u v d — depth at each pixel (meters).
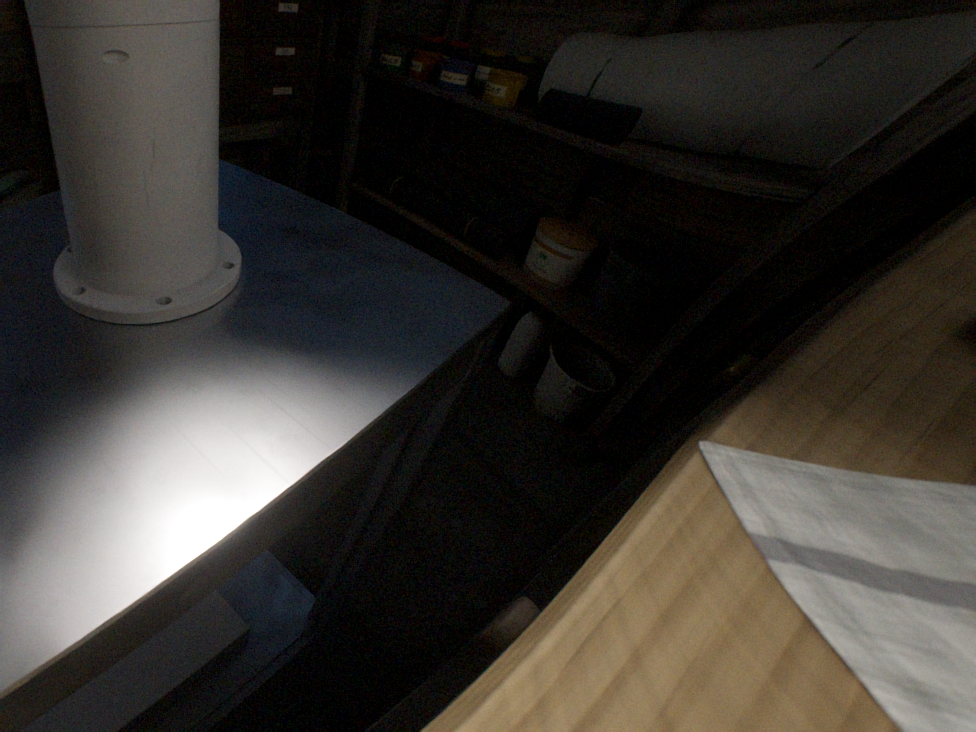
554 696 0.098
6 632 0.156
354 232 0.364
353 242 0.352
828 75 0.687
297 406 0.235
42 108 1.365
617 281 0.974
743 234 0.929
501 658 0.130
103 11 0.166
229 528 0.189
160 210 0.241
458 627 0.909
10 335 0.268
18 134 1.377
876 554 0.125
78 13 0.167
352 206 2.047
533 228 1.255
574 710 0.096
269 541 0.234
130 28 0.172
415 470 0.420
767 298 0.905
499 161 1.352
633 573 0.120
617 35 0.880
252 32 1.190
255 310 0.287
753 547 0.126
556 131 0.925
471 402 1.360
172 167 0.227
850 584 0.118
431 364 0.259
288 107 1.426
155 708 0.625
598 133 0.869
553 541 1.044
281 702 0.817
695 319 0.835
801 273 0.860
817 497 0.138
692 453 0.157
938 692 0.102
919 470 0.149
